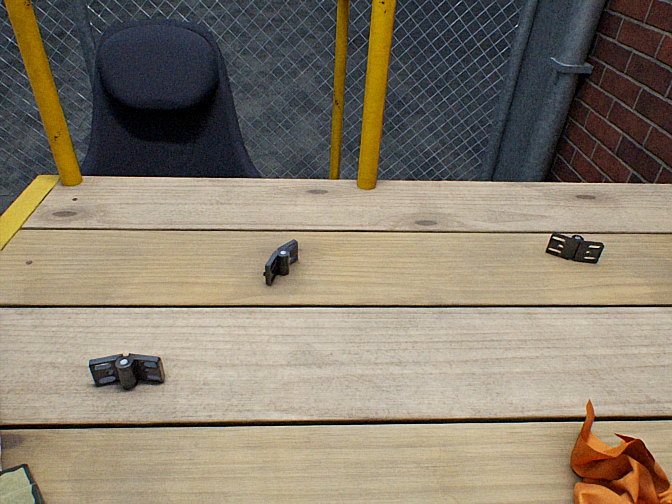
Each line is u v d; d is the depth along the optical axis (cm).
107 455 53.2
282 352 65.9
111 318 69.9
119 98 163.7
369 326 70.4
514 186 105.9
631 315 74.2
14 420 56.3
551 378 63.9
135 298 73.3
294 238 87.3
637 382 63.9
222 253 83.0
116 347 65.6
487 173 250.4
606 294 77.9
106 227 88.1
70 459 52.7
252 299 74.0
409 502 50.3
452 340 68.8
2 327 67.7
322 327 69.9
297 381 62.1
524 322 72.2
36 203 93.5
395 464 53.5
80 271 77.9
